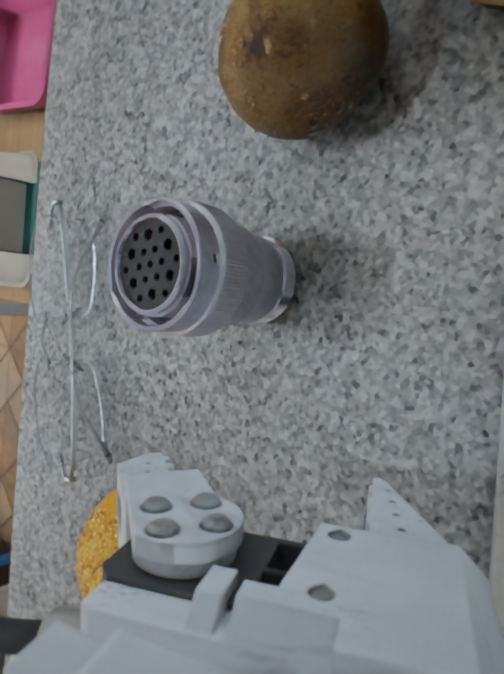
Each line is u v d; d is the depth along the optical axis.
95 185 0.289
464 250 0.174
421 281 0.183
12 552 0.343
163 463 0.163
